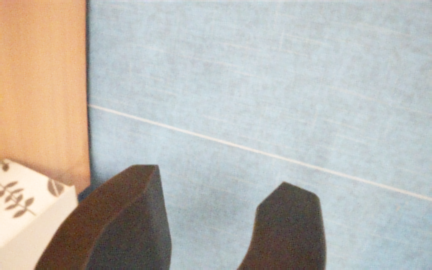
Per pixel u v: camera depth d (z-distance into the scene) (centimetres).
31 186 27.3
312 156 35.4
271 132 35.9
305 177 36.6
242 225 42.0
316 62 31.5
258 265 9.7
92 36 38.4
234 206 41.2
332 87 31.9
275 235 10.9
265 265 9.7
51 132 35.8
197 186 41.9
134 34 36.6
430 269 35.8
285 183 13.9
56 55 33.4
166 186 43.5
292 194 13.2
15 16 27.0
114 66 39.0
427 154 31.2
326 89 32.2
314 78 32.2
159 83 38.0
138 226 13.2
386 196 34.3
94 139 44.5
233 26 32.8
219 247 44.7
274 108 34.7
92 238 10.6
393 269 37.4
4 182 27.1
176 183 42.8
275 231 11.0
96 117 42.9
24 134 31.9
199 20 33.6
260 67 33.5
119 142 43.2
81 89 38.9
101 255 10.9
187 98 37.6
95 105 42.2
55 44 32.8
